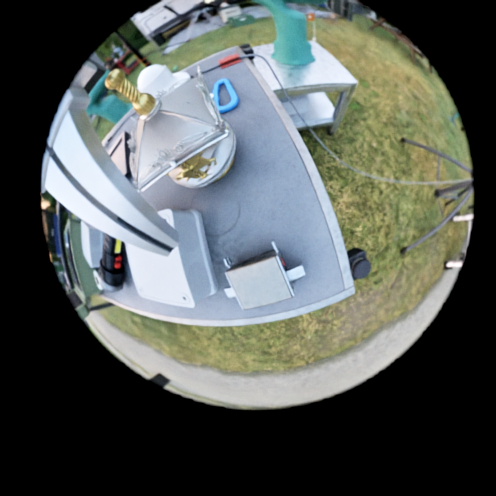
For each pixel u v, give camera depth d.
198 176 0.130
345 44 0.903
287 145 0.161
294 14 0.195
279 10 0.185
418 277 0.461
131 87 0.051
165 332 0.701
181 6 1.088
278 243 0.145
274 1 0.149
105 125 1.492
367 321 0.504
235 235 0.154
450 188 0.283
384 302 0.509
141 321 0.752
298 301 0.130
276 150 0.163
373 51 0.824
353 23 1.057
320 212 0.143
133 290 0.168
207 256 0.147
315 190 0.148
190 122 0.081
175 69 1.212
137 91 0.056
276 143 0.164
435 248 0.455
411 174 0.613
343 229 0.666
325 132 0.768
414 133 0.632
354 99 0.767
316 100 0.652
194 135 0.083
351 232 0.655
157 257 0.114
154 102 0.071
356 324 0.519
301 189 0.151
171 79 0.175
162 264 0.111
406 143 0.642
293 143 0.161
